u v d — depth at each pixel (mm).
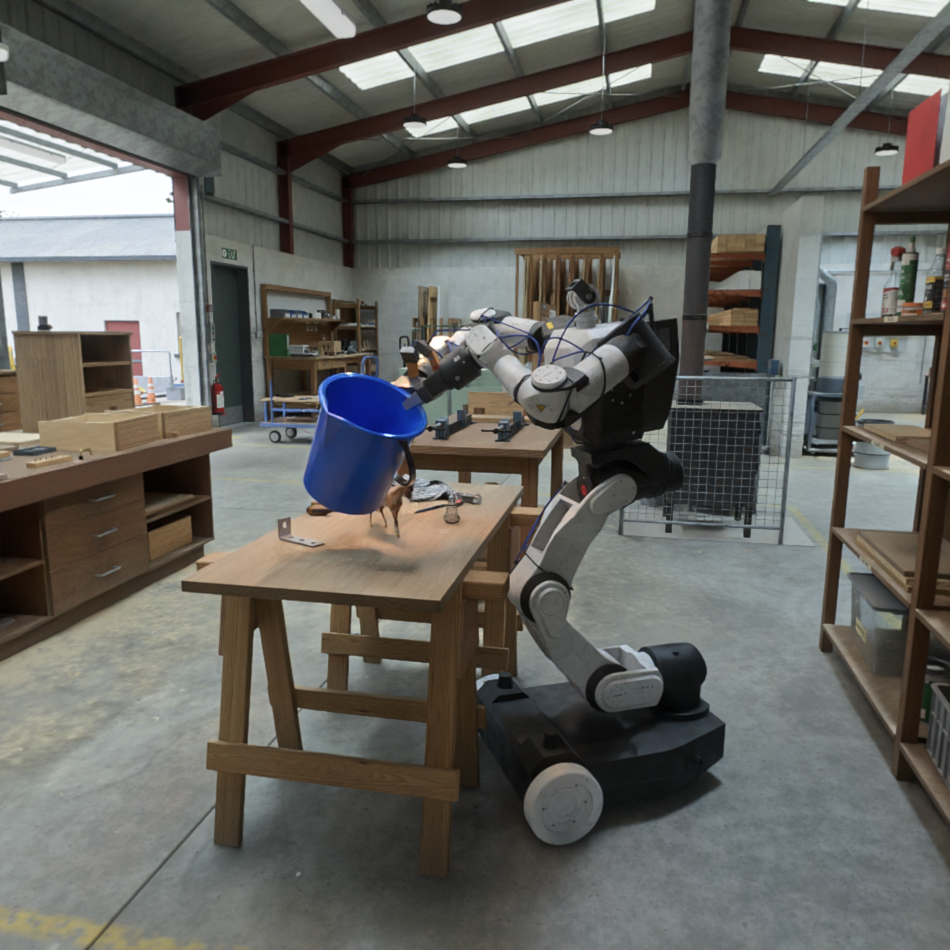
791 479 6815
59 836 1943
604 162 13081
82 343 4335
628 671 2138
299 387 12102
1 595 3156
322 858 1870
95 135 7107
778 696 2726
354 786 1829
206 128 8504
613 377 1716
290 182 11511
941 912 1714
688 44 10093
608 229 13253
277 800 2099
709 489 4821
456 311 13844
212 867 1836
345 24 4252
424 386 1885
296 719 2214
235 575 1761
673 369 1994
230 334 10273
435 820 1808
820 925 1672
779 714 2597
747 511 4798
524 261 13233
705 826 2003
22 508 3060
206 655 3028
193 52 8396
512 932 1644
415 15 8490
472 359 1861
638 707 2157
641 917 1690
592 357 1723
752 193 12691
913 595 2144
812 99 12292
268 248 11289
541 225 13460
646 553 4483
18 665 2926
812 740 2432
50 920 1668
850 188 12279
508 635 2794
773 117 12448
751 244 8402
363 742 2397
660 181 12946
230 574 1768
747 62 11411
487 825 1999
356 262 14240
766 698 2710
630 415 1969
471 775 2151
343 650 2582
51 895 1742
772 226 8470
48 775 2208
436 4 6385
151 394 13152
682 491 4757
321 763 1846
